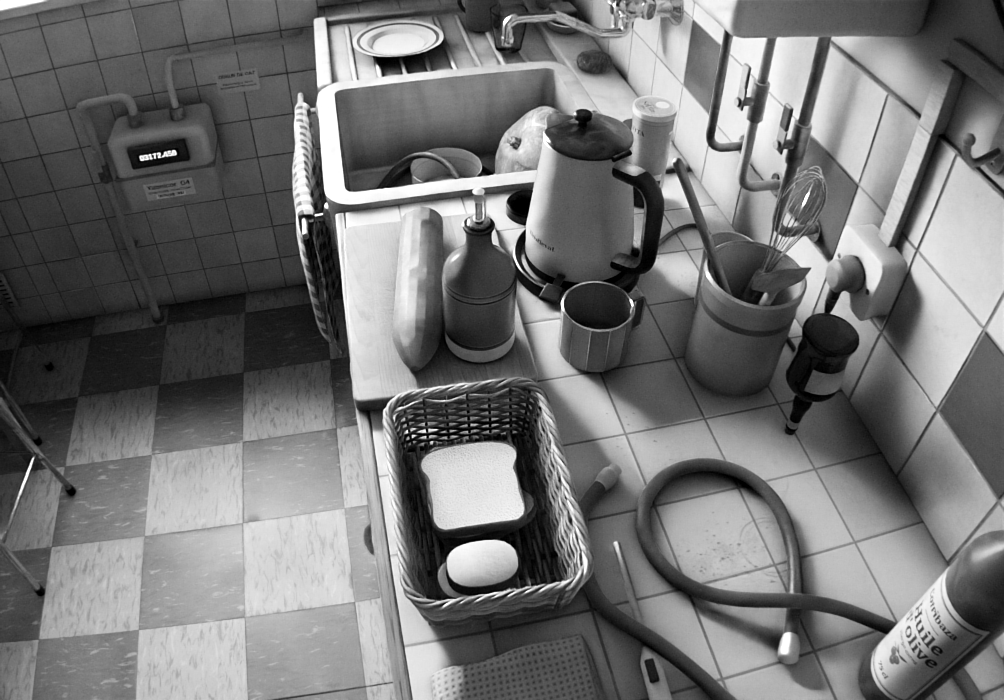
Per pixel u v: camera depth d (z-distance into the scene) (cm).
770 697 65.0
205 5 174.8
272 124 201.2
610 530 78.7
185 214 214.3
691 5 114.9
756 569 74.7
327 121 137.5
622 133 93.8
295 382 211.6
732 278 92.2
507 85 153.2
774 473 83.2
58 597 162.8
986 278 64.1
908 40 69.7
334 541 175.9
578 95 143.4
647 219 90.6
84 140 191.2
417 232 103.7
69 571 167.9
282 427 200.2
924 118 67.5
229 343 222.6
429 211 107.3
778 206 82.3
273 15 180.6
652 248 93.1
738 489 81.9
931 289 72.2
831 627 69.6
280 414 203.4
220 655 154.8
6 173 191.7
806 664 67.0
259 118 199.2
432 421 85.0
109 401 206.5
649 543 75.7
